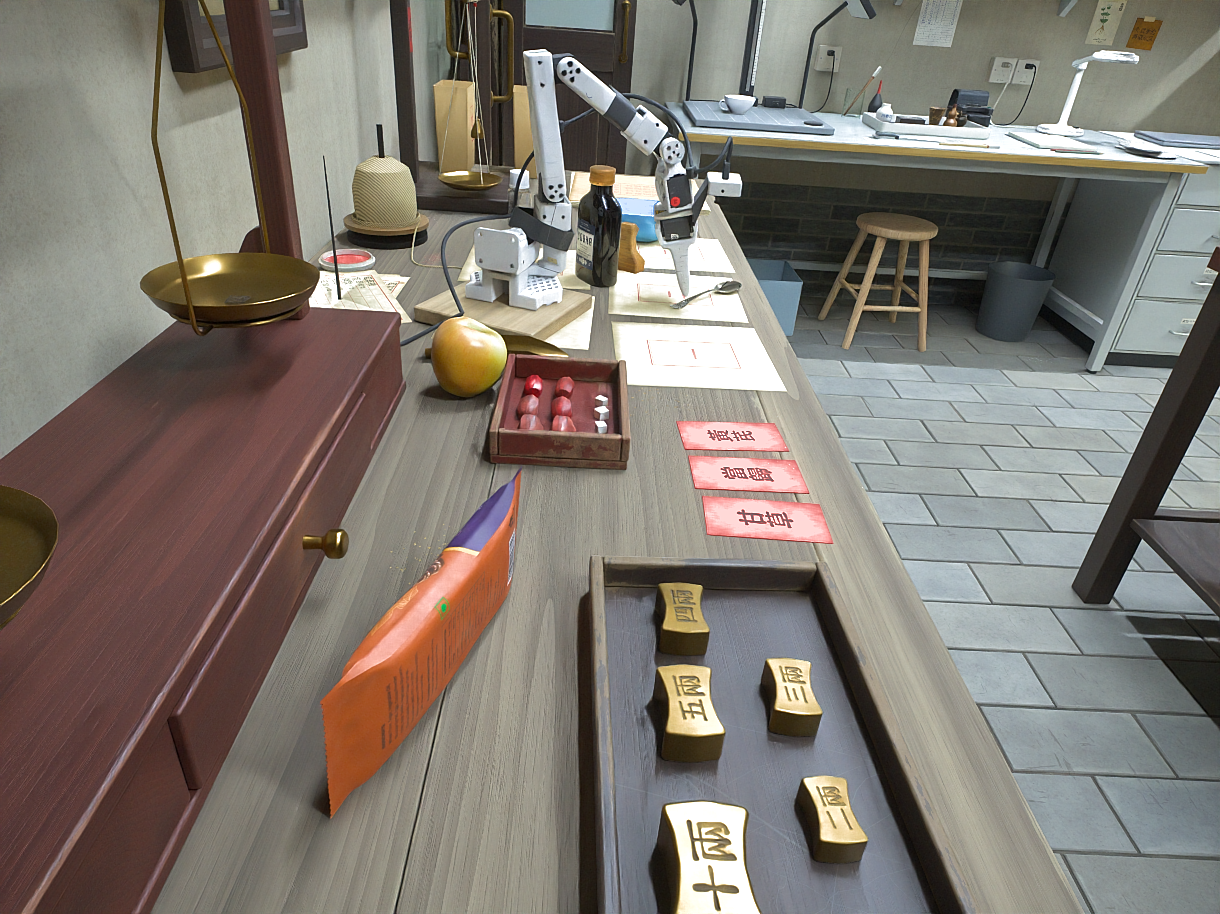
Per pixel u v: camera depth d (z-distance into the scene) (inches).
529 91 32.61
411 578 19.92
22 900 9.84
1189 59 122.07
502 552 17.64
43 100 20.95
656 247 46.41
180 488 17.49
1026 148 105.12
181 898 12.88
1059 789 54.69
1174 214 109.68
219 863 13.40
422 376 29.80
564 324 34.72
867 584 20.87
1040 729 59.11
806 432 27.93
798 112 115.21
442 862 13.65
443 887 13.29
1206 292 115.35
